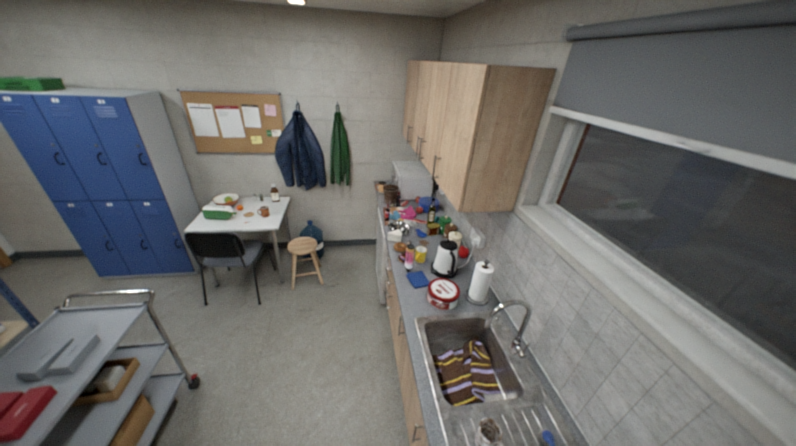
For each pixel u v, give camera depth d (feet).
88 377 3.942
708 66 2.204
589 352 3.428
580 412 3.590
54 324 4.712
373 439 5.871
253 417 6.112
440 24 8.302
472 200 4.784
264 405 6.331
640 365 2.818
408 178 8.797
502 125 4.180
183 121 8.657
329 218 11.110
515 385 4.203
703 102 2.241
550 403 3.848
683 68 2.369
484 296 5.359
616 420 3.095
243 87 8.419
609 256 3.478
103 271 9.190
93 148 7.321
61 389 3.840
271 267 10.411
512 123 4.186
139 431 5.130
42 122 6.876
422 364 4.257
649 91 2.641
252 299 9.020
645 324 2.788
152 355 5.471
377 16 7.990
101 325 4.741
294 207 10.656
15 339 4.456
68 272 9.656
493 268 5.141
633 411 2.902
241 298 9.034
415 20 8.165
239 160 9.488
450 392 4.442
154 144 7.875
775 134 1.867
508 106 4.047
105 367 5.182
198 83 8.209
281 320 8.368
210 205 8.613
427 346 4.522
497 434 3.340
